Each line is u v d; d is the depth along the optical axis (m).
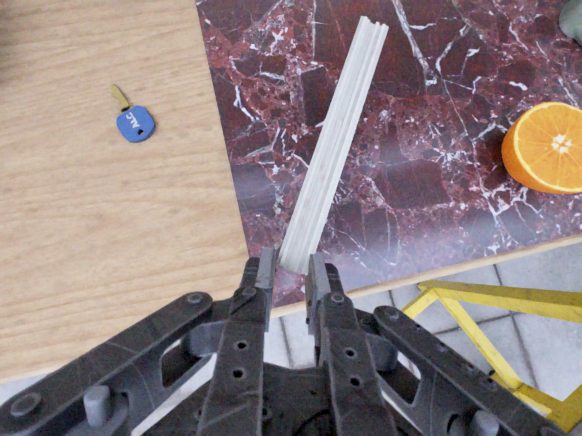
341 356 0.080
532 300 0.569
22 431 0.061
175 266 0.242
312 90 0.266
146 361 0.084
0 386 1.025
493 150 0.258
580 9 0.259
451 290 0.848
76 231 0.246
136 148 0.258
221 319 0.104
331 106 0.161
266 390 0.076
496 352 0.925
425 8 0.281
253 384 0.070
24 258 0.242
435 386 0.086
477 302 0.760
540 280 1.099
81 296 0.237
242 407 0.062
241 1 0.281
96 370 0.076
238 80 0.267
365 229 0.246
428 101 0.265
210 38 0.274
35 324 0.233
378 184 0.252
